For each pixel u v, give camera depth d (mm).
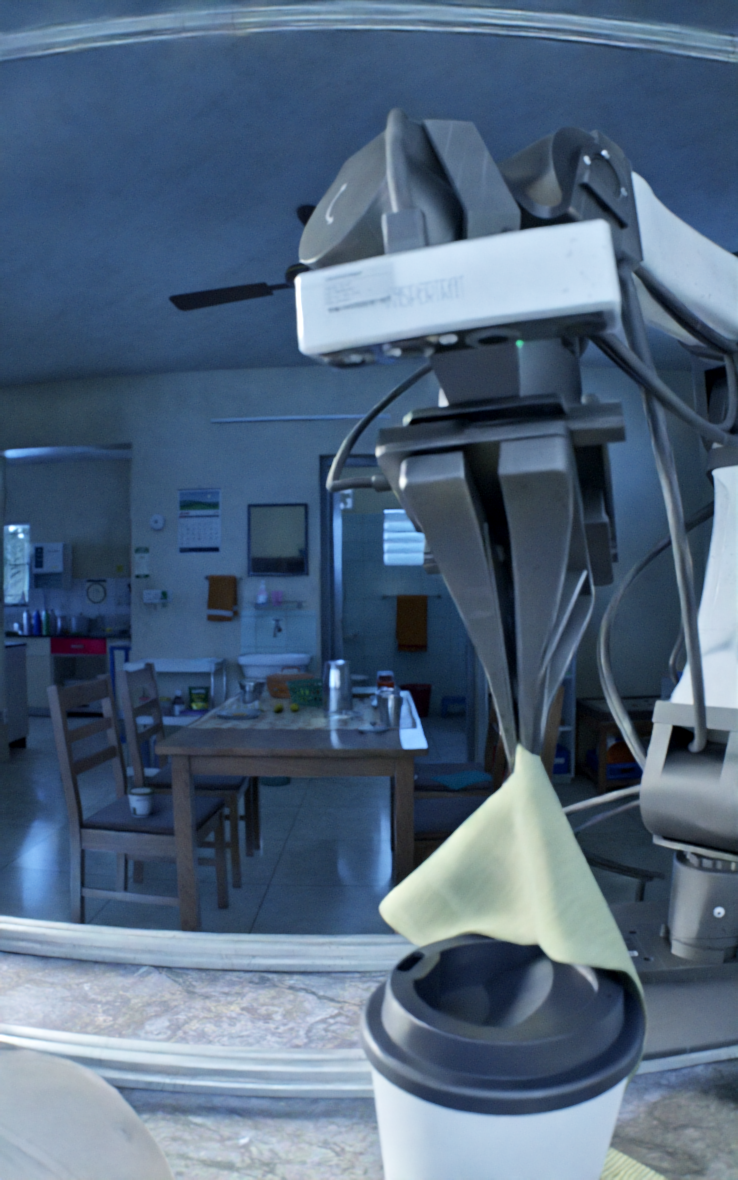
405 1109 188
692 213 2649
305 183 2564
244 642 4828
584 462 251
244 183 2545
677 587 4746
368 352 208
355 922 2524
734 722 376
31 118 1997
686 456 4754
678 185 2449
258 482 4844
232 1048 343
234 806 2850
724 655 401
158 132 2168
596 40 507
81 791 4316
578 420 217
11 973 439
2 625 5094
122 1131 197
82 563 7810
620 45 509
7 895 2609
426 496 225
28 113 1968
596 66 1821
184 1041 377
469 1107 172
